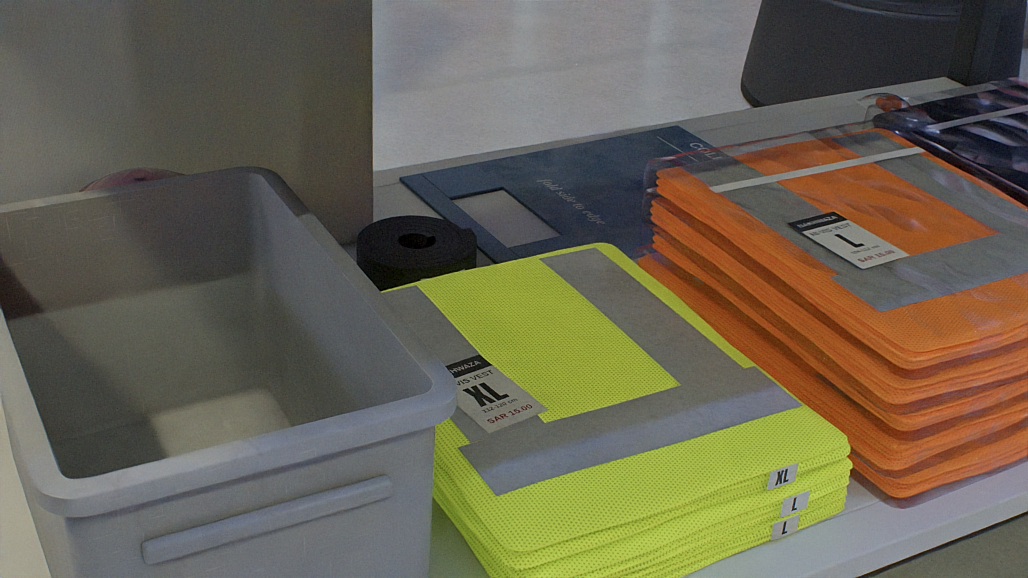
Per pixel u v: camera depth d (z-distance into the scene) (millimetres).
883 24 1781
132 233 806
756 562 777
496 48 2163
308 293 777
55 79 922
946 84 1550
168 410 875
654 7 2413
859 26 1795
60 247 787
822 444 779
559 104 1950
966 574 1062
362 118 1058
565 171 1258
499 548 702
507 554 698
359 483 618
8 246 771
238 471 569
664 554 737
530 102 1952
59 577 667
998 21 1525
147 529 573
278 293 835
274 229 816
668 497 727
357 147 1069
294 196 798
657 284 944
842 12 1802
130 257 812
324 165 1059
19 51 903
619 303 907
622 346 860
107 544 566
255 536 605
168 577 591
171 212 812
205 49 966
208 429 861
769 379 834
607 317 889
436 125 1854
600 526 703
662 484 734
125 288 820
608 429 775
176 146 985
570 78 2053
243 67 987
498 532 694
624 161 1287
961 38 1541
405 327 668
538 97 1972
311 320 782
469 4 2372
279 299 835
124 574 578
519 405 792
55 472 550
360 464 615
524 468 736
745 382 828
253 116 1007
